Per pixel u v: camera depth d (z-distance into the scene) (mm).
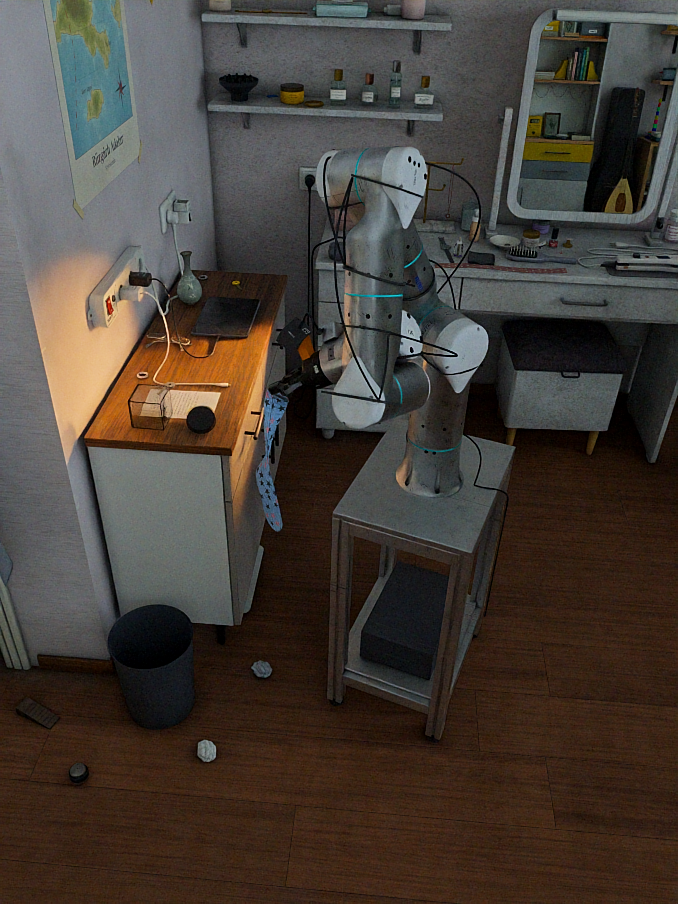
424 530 1705
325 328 1581
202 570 2078
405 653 2014
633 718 2134
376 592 2286
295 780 1965
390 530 1709
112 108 1922
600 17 2437
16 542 1947
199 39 2700
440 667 1887
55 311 1672
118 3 1914
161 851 1814
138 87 2105
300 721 2103
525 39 2654
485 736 2079
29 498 1858
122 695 2157
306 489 2905
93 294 1859
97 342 1930
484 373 3415
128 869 1779
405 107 2709
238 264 3214
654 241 2836
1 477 1827
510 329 3032
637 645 2341
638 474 3026
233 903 1726
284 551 2634
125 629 2053
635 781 1984
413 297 1558
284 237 3131
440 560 1701
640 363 3268
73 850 1811
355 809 1907
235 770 1983
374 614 2082
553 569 2594
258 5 2661
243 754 2020
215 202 3071
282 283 2569
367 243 1331
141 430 1869
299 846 1831
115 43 1912
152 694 1968
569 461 3084
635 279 2610
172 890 1745
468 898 1745
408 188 1317
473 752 2040
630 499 2901
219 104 2682
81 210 1772
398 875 1782
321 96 2813
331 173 1366
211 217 3060
